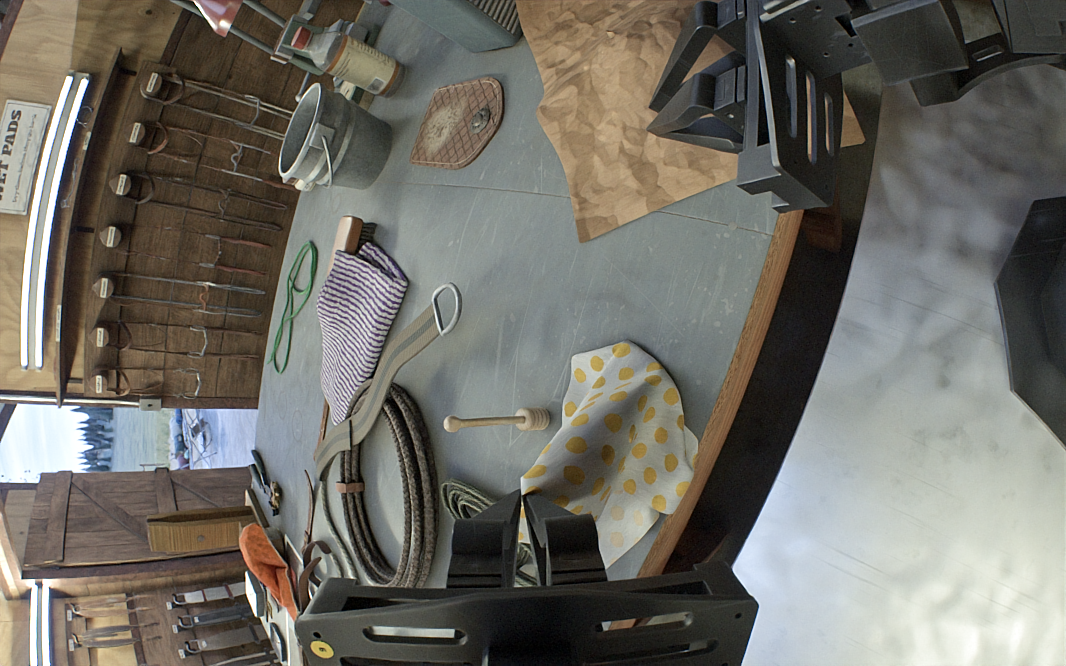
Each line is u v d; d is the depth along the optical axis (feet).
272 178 5.662
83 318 4.161
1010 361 0.665
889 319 0.905
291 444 2.627
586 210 1.192
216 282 5.608
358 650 0.372
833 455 0.989
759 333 1.326
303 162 1.720
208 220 5.179
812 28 0.363
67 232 3.327
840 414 0.984
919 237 0.844
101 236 3.795
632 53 0.956
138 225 4.243
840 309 0.993
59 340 3.621
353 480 1.911
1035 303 0.612
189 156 4.477
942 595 0.740
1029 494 0.615
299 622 0.363
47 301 3.643
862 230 0.947
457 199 1.584
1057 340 0.542
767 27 0.393
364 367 1.847
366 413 1.709
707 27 0.518
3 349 3.202
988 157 0.680
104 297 4.080
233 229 5.518
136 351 4.947
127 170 3.953
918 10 0.227
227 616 6.161
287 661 2.952
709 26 0.515
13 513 4.908
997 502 0.678
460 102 1.604
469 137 1.544
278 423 2.824
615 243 1.134
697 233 0.985
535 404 1.288
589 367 1.135
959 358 0.779
